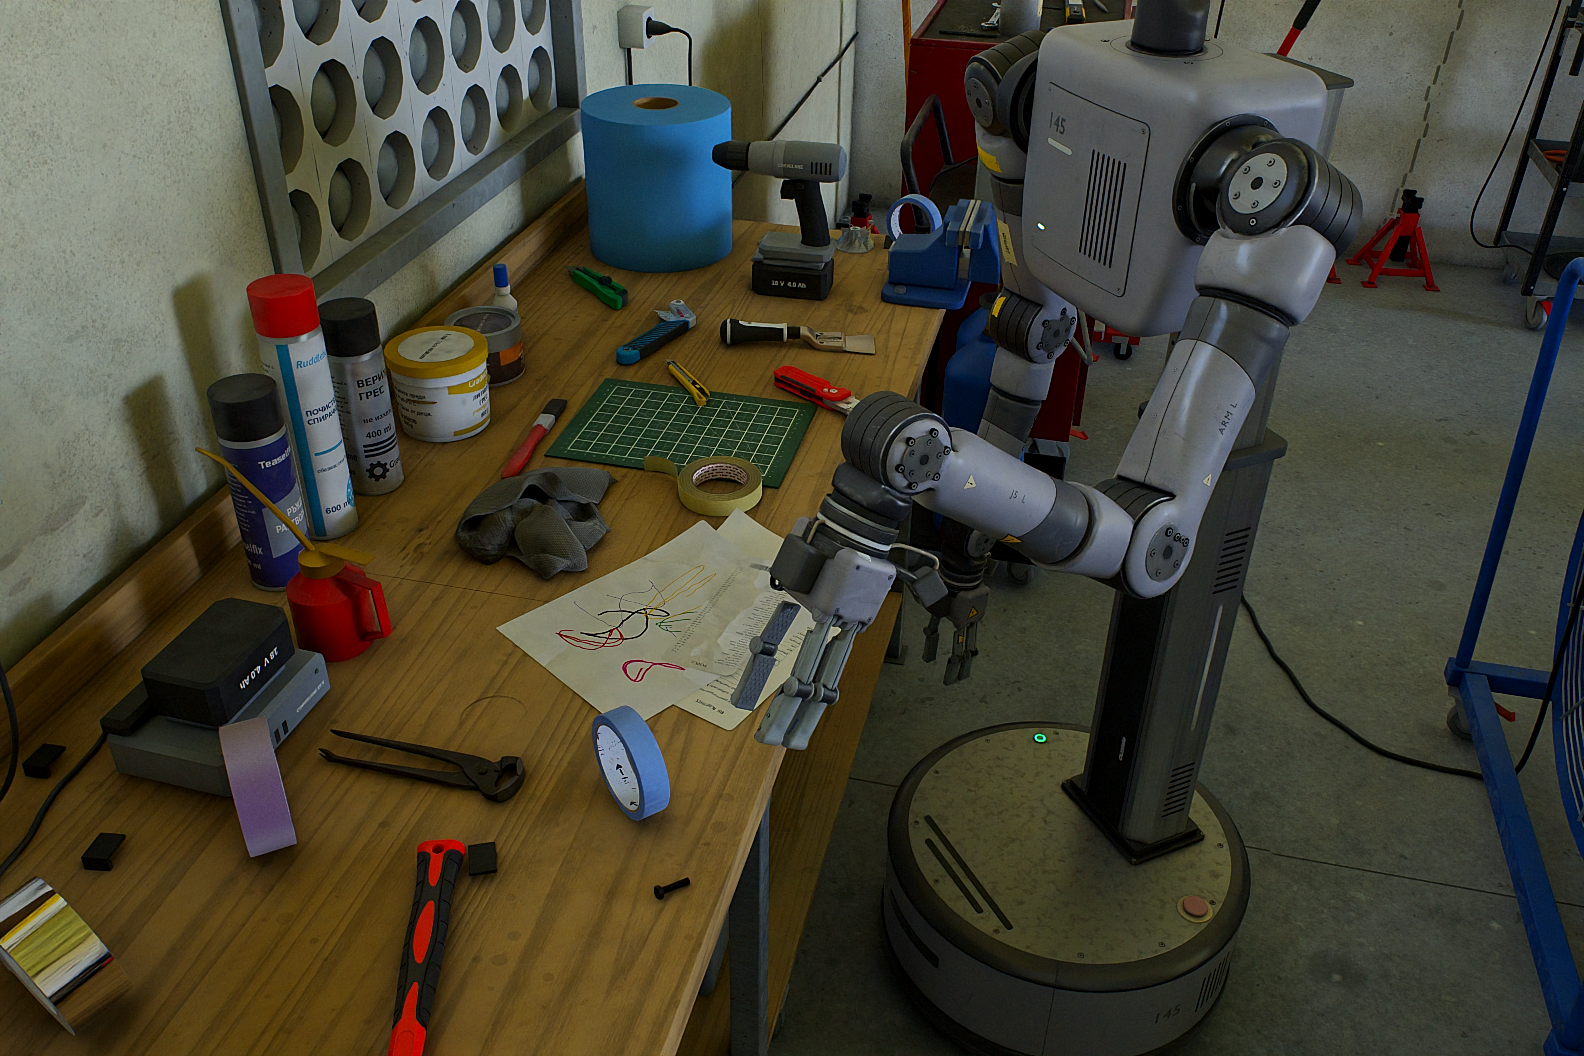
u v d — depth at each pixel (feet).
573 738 4.052
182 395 4.651
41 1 3.807
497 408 5.822
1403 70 14.214
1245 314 3.860
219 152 4.662
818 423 5.761
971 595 6.268
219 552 4.799
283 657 3.969
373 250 5.761
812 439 5.641
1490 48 13.916
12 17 3.716
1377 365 12.867
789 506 5.190
